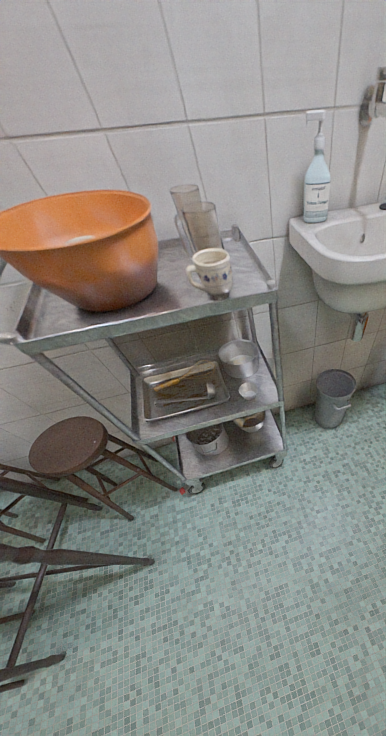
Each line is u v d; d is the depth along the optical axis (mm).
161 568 1010
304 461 1249
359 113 538
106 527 1102
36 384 812
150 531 1088
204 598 952
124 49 398
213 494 1170
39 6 353
